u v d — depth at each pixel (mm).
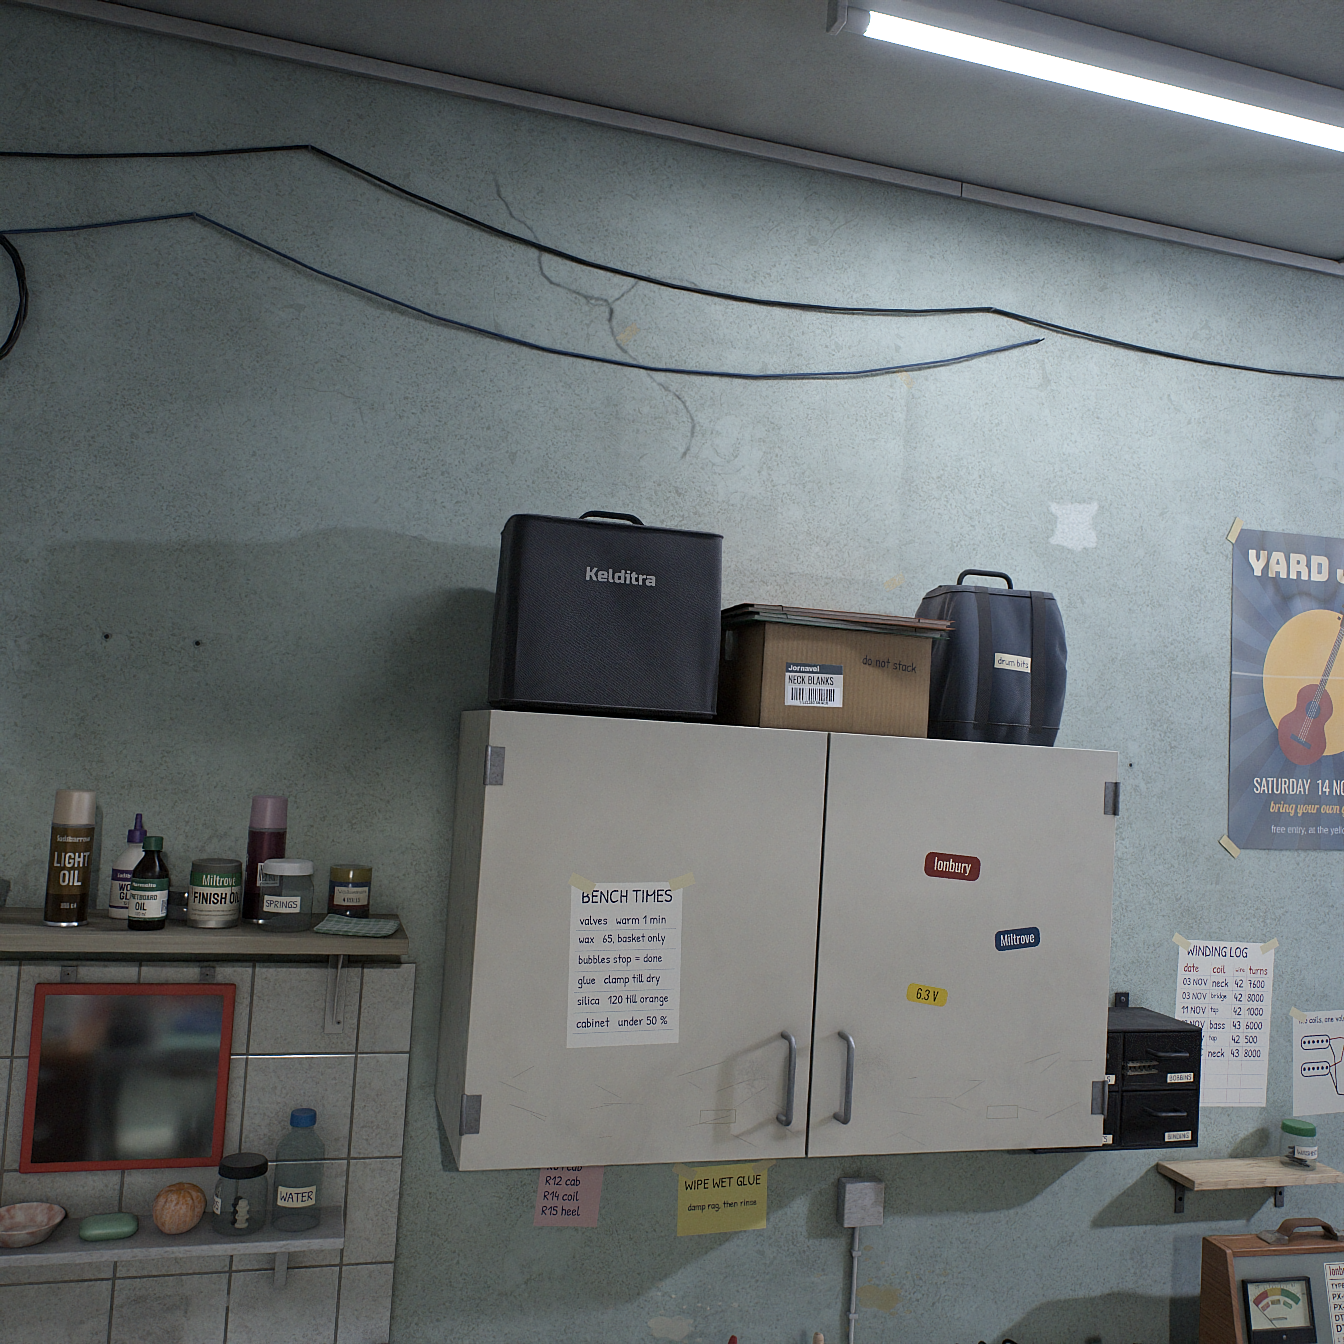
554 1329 1828
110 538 1690
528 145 1876
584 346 1891
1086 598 2133
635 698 1639
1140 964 2139
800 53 1721
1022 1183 2059
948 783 1696
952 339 2074
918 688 1747
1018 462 2103
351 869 1675
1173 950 2159
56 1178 1638
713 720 1823
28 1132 1619
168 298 1722
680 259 1940
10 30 1675
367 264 1802
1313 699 2262
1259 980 2208
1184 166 1975
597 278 1901
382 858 1779
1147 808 2154
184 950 1505
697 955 1585
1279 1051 2217
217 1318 1689
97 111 1703
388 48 1774
